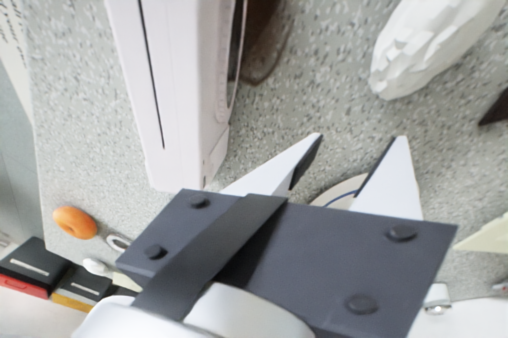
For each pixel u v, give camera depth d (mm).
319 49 126
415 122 151
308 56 129
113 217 305
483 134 151
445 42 100
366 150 172
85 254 431
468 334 342
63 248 422
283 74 139
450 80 129
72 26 134
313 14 115
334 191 203
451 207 207
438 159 170
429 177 184
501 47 115
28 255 1224
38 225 1151
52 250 438
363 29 117
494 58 119
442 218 220
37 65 155
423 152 167
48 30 137
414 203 61
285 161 78
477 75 126
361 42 121
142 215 291
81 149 213
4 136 686
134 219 302
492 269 279
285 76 139
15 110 604
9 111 609
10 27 254
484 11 92
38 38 142
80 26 133
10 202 1002
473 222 218
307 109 154
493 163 166
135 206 277
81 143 207
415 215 59
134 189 250
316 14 115
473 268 283
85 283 1443
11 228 1228
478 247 220
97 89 163
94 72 154
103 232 346
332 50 126
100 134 195
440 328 372
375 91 127
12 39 264
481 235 205
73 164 231
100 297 1508
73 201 287
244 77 143
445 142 159
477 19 94
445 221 222
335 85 140
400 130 156
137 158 212
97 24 131
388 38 109
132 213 290
